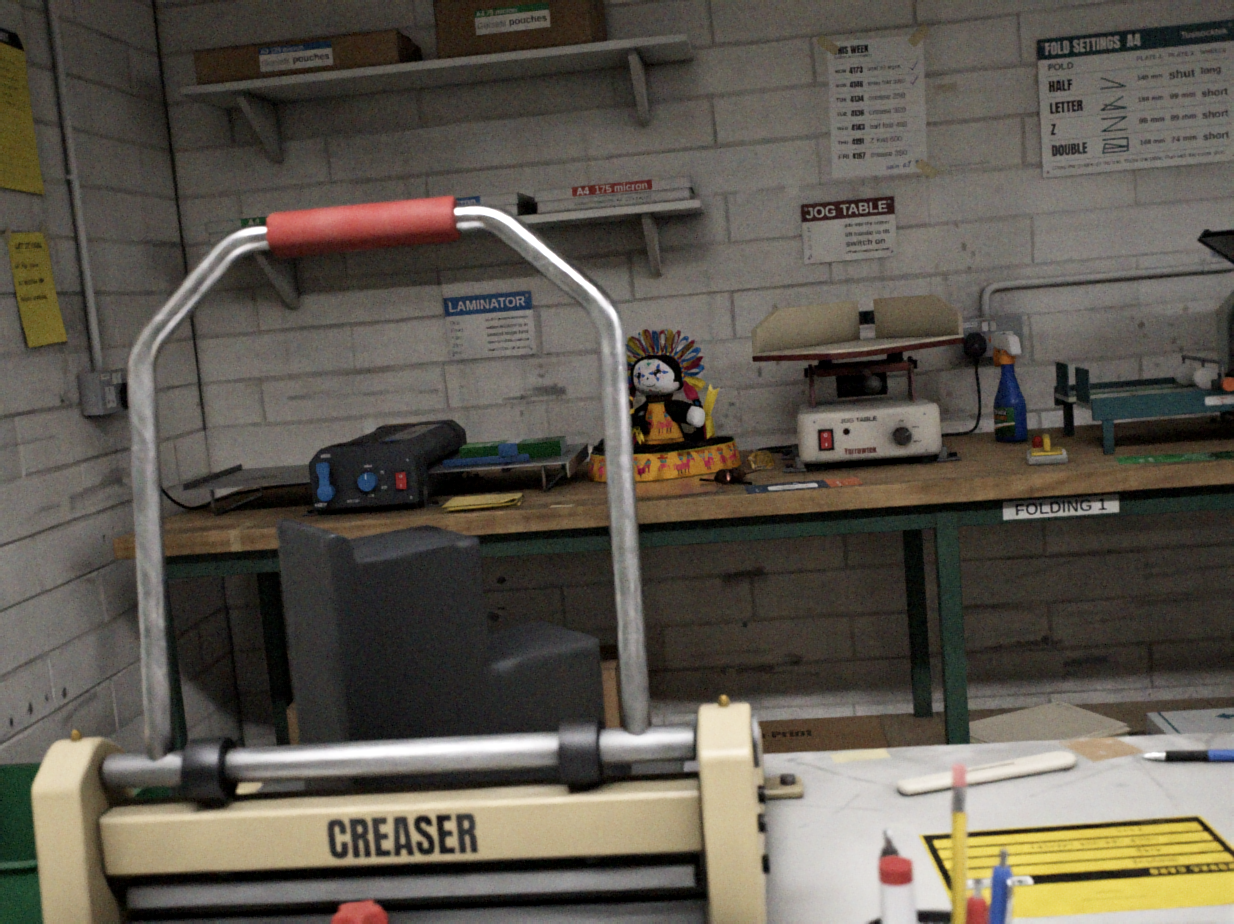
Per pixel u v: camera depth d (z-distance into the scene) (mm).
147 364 910
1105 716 3067
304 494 3081
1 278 2514
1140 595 3204
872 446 2710
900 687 3288
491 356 3282
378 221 888
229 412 3369
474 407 3308
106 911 897
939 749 1243
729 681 3328
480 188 3238
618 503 868
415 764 874
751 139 3160
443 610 1009
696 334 3230
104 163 2952
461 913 883
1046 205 3113
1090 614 3220
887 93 3115
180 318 911
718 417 3250
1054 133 3088
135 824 888
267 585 3289
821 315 2937
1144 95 3058
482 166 3231
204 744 886
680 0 3138
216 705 3330
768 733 3127
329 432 3350
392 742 882
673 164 3185
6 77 2579
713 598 3306
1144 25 3044
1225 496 2458
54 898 877
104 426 2867
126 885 907
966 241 3141
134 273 3058
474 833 865
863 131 3131
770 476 2724
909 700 3291
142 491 904
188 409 3294
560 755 850
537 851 863
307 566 1000
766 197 3173
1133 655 3223
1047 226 3119
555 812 859
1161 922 888
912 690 3192
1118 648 3225
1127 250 3108
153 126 3213
